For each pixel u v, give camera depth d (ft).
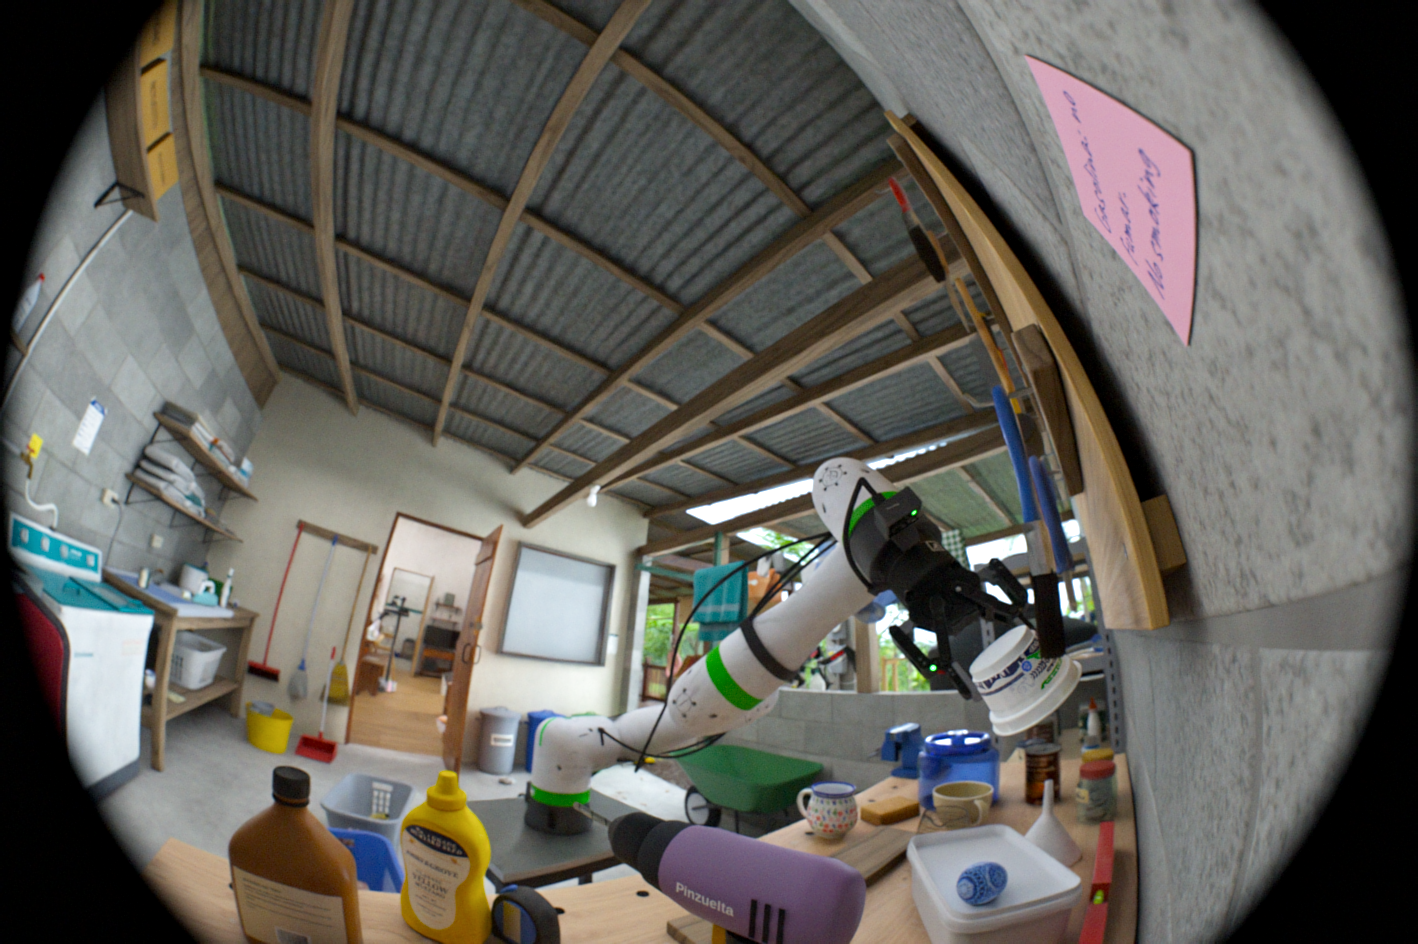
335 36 1.679
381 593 21.117
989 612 1.032
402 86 2.595
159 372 3.001
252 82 1.767
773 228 4.259
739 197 3.965
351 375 7.874
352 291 5.438
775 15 2.236
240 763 3.237
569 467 12.497
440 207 4.105
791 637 1.877
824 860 0.478
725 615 7.685
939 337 5.162
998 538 11.394
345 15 1.569
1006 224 1.002
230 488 6.178
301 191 3.481
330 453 8.803
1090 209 0.339
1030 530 0.747
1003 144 0.524
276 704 5.707
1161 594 0.415
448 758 7.107
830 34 1.625
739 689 1.870
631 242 4.685
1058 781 1.555
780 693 7.860
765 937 0.376
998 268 1.042
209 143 2.169
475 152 3.470
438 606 23.401
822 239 4.190
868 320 4.115
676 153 3.557
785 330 5.850
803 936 0.355
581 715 10.506
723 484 12.240
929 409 7.225
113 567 2.153
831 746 6.484
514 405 8.896
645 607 13.546
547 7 2.086
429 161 3.395
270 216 3.588
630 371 6.553
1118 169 0.219
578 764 2.290
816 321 4.633
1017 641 0.783
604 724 2.686
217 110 1.836
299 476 8.017
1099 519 0.977
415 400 9.192
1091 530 1.565
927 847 1.131
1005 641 0.870
